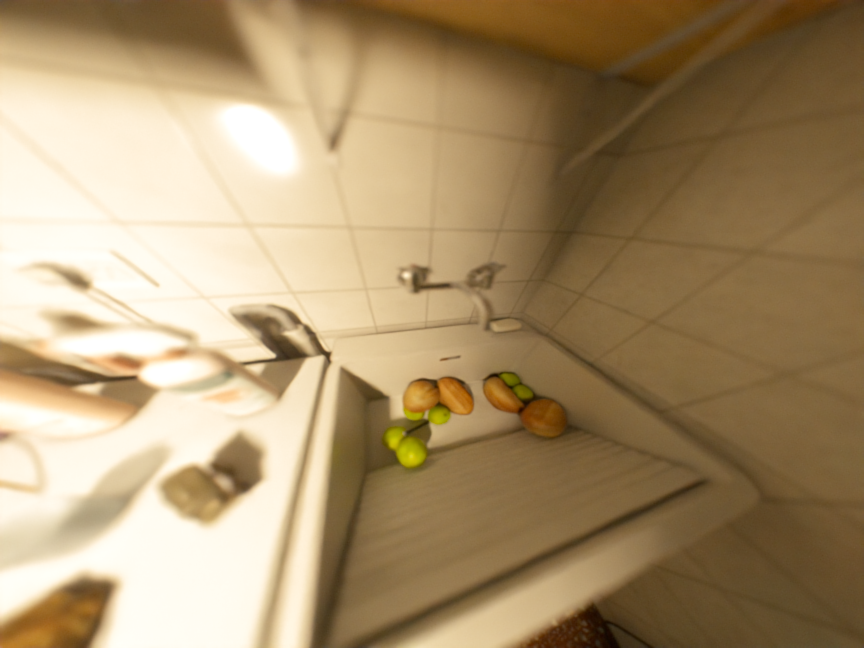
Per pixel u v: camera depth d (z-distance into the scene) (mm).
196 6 161
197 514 198
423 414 515
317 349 499
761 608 281
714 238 257
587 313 435
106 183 223
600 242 384
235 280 340
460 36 202
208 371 239
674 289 301
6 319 305
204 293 345
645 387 360
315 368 433
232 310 348
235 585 183
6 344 334
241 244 301
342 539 244
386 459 451
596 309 416
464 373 604
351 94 215
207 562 194
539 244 435
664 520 217
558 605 167
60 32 157
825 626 236
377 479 379
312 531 199
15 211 223
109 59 170
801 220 204
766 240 224
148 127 201
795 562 247
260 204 269
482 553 214
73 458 267
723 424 281
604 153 321
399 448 406
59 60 165
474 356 535
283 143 231
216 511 205
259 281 352
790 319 220
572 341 484
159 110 195
